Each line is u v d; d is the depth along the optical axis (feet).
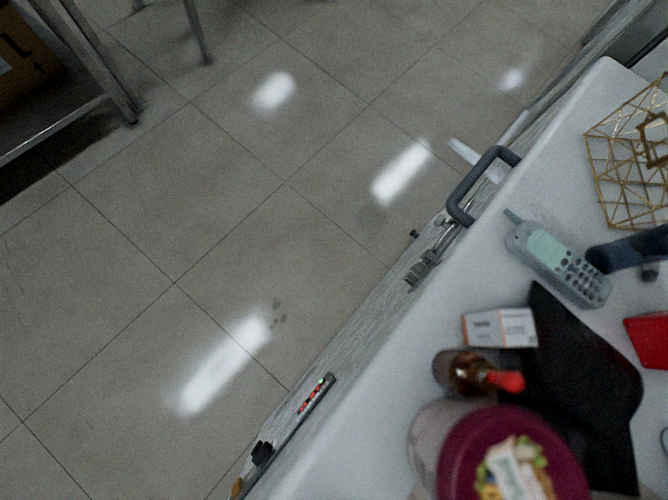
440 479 0.730
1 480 3.085
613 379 1.129
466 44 5.779
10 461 3.139
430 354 1.161
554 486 0.733
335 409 1.101
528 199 1.429
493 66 5.676
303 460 1.023
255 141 4.625
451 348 1.177
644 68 1.908
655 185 1.540
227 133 4.618
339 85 5.137
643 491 1.086
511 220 1.384
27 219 3.904
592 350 1.165
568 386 1.099
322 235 4.275
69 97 3.778
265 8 5.501
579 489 0.737
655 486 1.103
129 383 3.468
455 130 5.110
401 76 5.351
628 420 1.098
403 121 5.050
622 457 1.101
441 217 1.690
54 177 4.113
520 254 1.290
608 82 1.737
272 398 3.578
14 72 3.513
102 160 4.263
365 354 1.416
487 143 5.099
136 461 3.253
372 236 4.352
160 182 4.256
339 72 5.226
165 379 3.519
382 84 5.247
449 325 1.204
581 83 1.742
